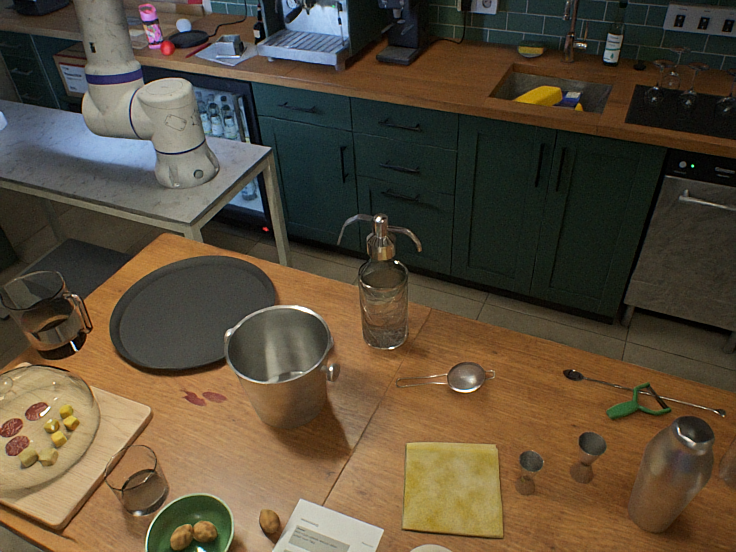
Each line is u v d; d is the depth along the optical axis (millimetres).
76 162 1980
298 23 2458
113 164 1956
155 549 880
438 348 1207
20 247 3112
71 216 3313
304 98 2372
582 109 2169
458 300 2646
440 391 1124
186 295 1361
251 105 2500
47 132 2166
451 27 2532
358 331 1254
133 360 1194
